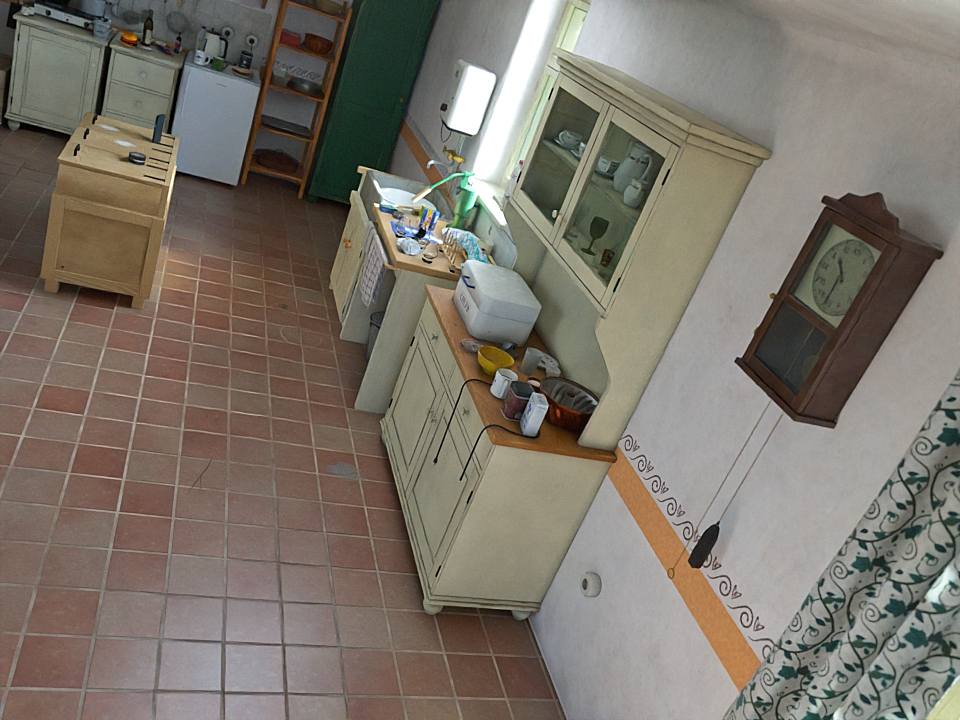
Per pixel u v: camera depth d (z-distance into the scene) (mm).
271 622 2843
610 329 2691
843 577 1816
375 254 4215
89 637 2543
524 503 2950
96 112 6189
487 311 3364
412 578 3288
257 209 6318
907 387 1893
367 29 6315
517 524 2992
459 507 2971
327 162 6735
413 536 3341
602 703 2749
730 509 2357
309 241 6113
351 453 3904
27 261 4413
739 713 2025
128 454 3345
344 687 2713
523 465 2859
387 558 3340
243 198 6423
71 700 2343
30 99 5908
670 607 2520
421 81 6516
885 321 1943
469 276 3543
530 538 3045
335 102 6516
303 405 4122
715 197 2544
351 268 4849
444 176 5482
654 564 2632
